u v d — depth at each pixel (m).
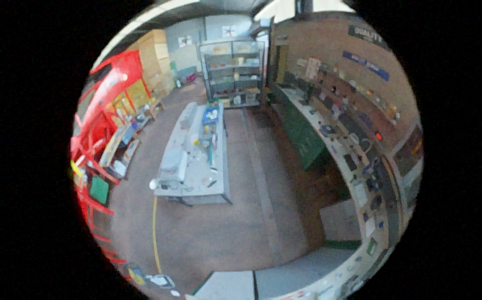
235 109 3.169
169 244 1.000
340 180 1.082
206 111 1.486
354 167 0.882
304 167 1.751
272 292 0.312
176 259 0.847
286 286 0.356
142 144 2.392
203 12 2.032
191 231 1.228
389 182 0.412
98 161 1.156
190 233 1.205
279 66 3.171
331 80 1.214
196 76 6.110
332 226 0.934
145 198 1.435
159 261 0.697
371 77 0.436
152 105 2.811
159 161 2.016
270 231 1.278
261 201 1.575
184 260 0.875
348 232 0.618
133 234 0.836
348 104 0.980
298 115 1.706
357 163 0.913
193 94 4.305
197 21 2.600
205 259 0.960
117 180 1.429
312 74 1.618
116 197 1.197
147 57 2.530
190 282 0.589
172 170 0.832
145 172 1.810
